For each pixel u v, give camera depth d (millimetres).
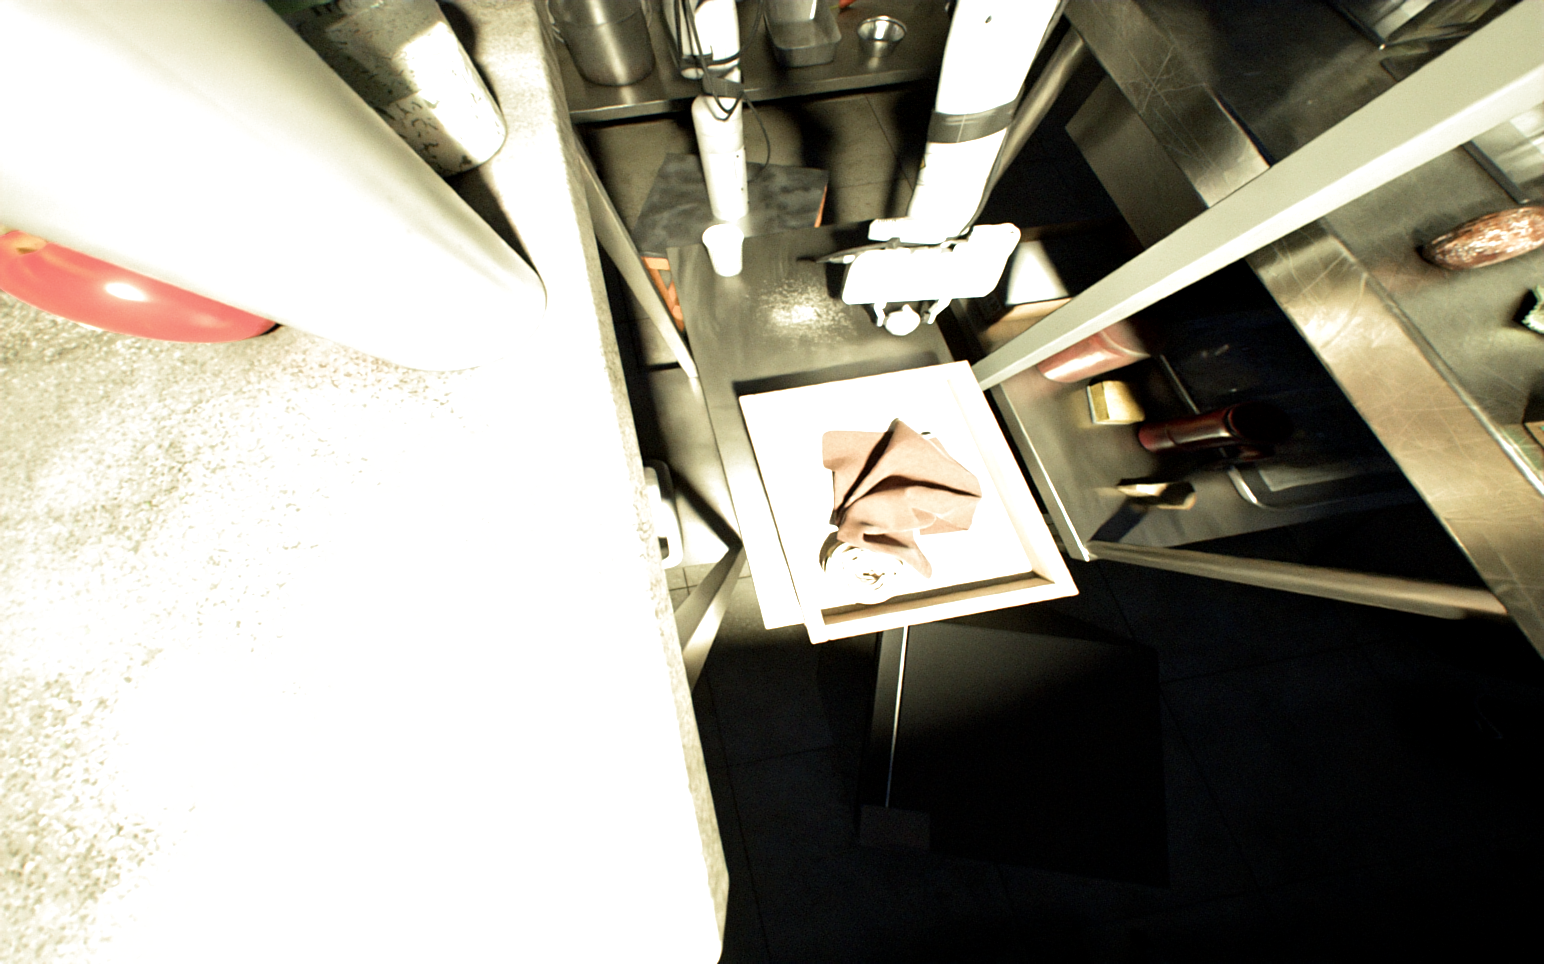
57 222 75
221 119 72
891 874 825
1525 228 195
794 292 519
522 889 118
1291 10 280
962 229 343
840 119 1402
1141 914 805
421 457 155
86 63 59
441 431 157
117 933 116
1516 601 205
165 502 150
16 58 56
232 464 154
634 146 1374
